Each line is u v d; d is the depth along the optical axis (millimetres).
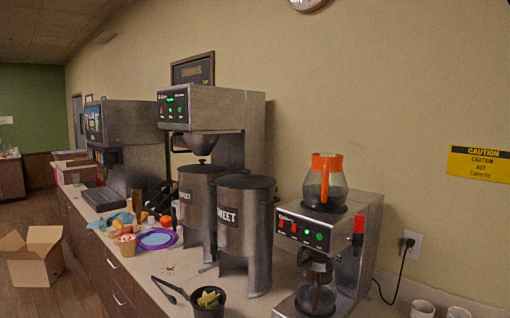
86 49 3982
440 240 927
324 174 734
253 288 1055
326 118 1208
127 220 1772
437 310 925
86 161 2848
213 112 1151
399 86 967
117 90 3087
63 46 4129
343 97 1136
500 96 738
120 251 1333
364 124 1087
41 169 5485
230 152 1408
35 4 2349
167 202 1921
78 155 3284
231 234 1013
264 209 1006
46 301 2129
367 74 1048
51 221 3900
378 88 1025
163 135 2221
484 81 766
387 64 986
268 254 1072
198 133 1122
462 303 858
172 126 1179
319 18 1159
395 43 952
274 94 1404
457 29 795
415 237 987
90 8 2674
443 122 877
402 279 1017
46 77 5278
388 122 1016
